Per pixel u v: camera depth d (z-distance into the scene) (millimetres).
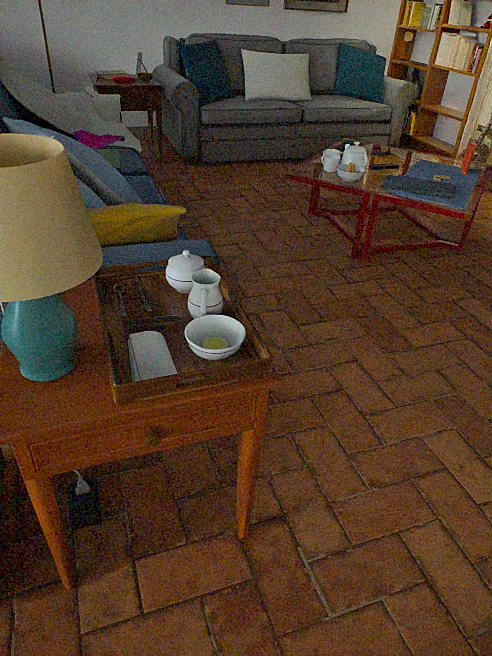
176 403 866
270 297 2242
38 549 1204
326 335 2020
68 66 3818
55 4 3574
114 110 2974
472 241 2891
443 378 1834
